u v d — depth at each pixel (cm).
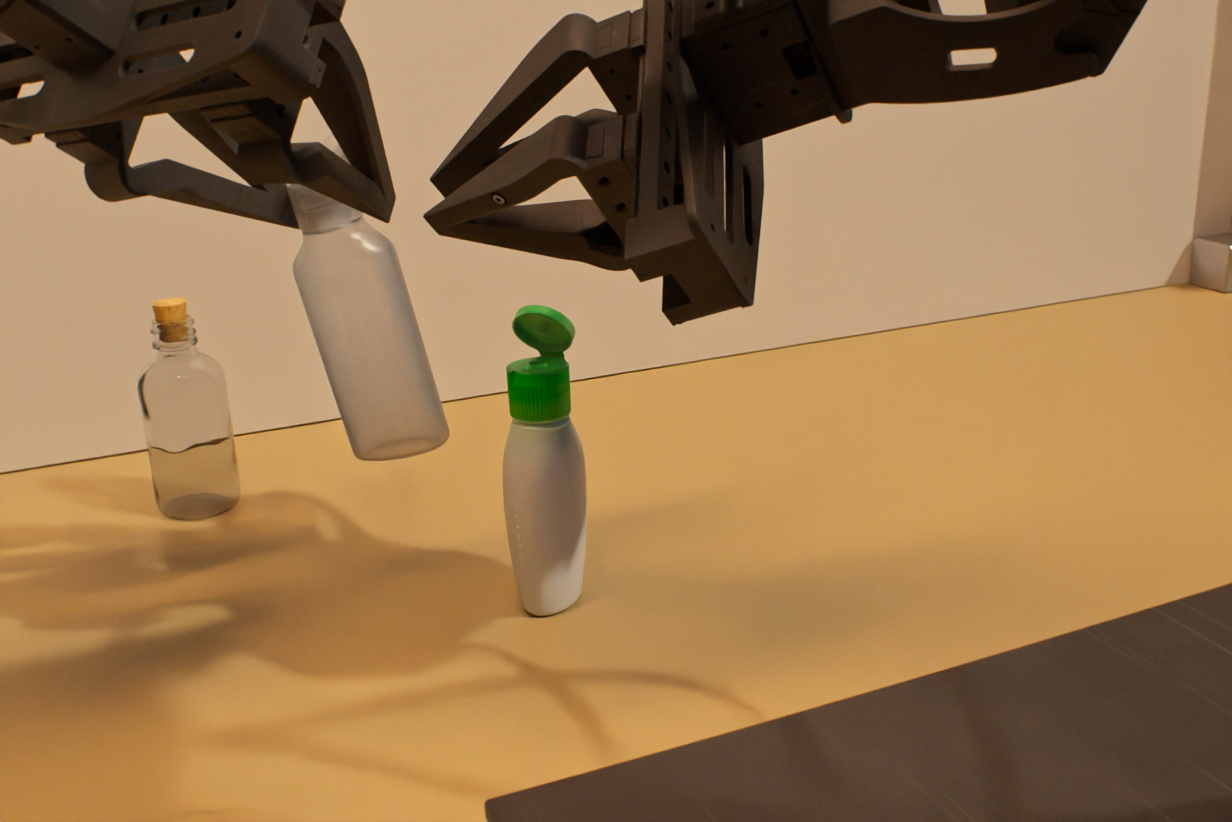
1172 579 48.5
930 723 32.1
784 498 57.3
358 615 48.1
